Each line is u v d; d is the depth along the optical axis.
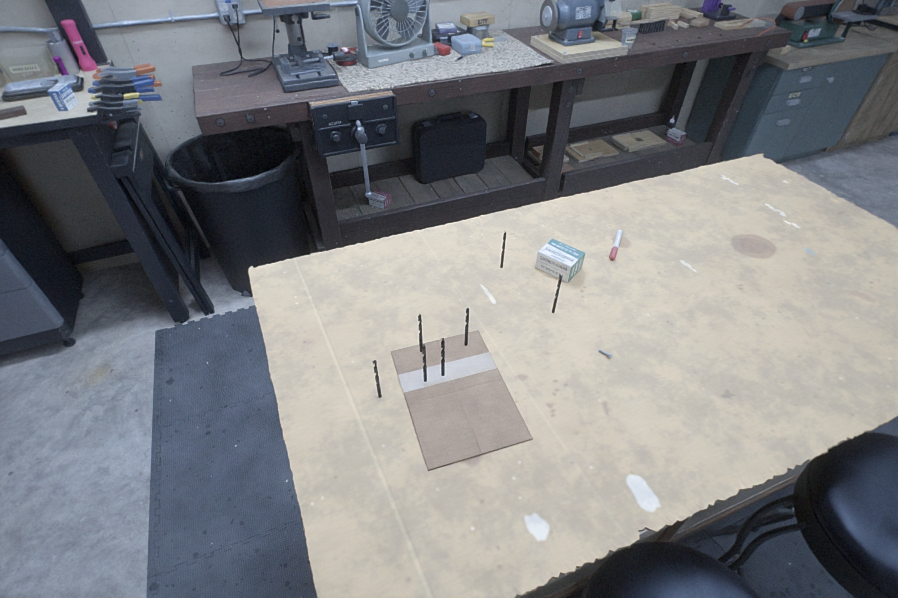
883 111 3.591
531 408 0.985
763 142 3.296
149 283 2.637
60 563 1.627
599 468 0.892
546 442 0.930
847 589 1.031
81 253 2.518
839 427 0.957
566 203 1.531
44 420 2.021
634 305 1.202
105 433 1.980
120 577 1.598
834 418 0.972
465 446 0.918
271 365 1.060
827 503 1.043
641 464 0.899
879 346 1.110
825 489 1.061
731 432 0.948
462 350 1.088
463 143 2.758
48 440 1.955
